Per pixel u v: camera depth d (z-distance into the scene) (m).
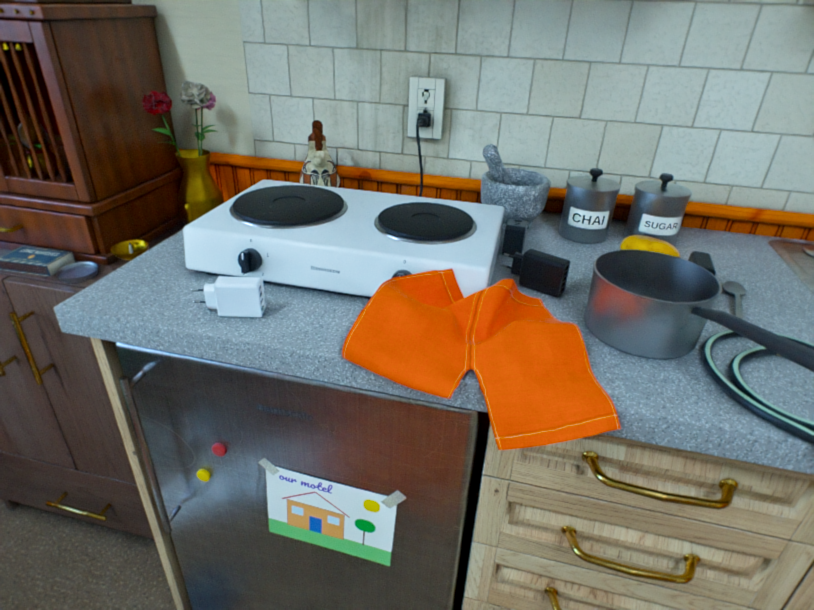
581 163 1.053
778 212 1.000
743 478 0.630
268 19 1.068
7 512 1.488
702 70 0.929
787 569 0.676
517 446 0.596
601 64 0.963
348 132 1.140
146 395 0.823
